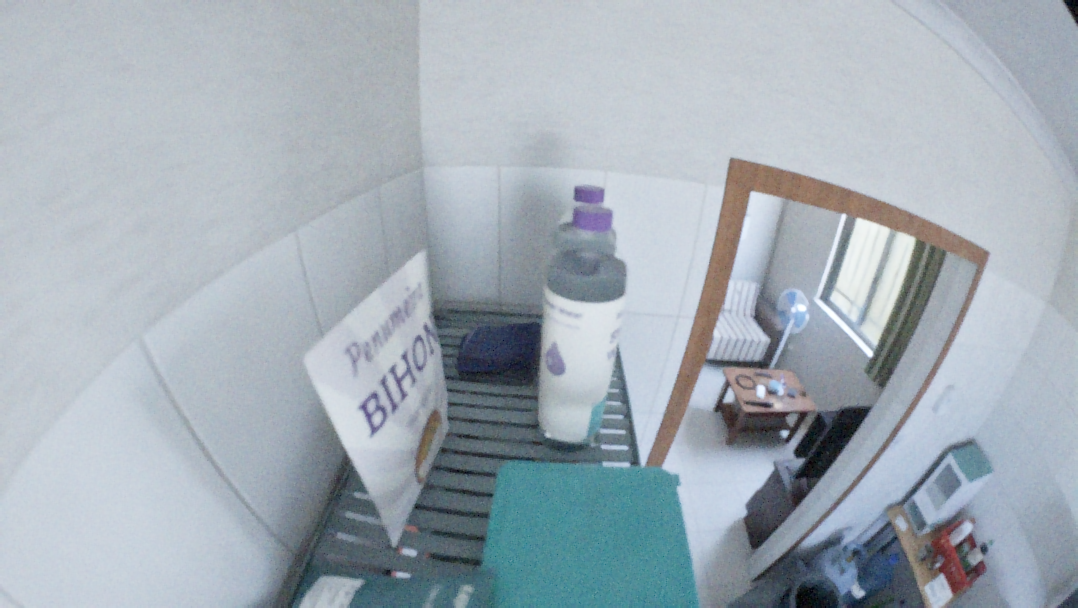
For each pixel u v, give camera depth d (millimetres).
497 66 547
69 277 94
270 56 220
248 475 260
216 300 226
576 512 305
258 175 253
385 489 309
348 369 248
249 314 268
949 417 908
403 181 577
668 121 574
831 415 2223
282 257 307
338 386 241
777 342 3239
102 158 100
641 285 757
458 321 807
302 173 316
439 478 443
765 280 3710
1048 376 486
